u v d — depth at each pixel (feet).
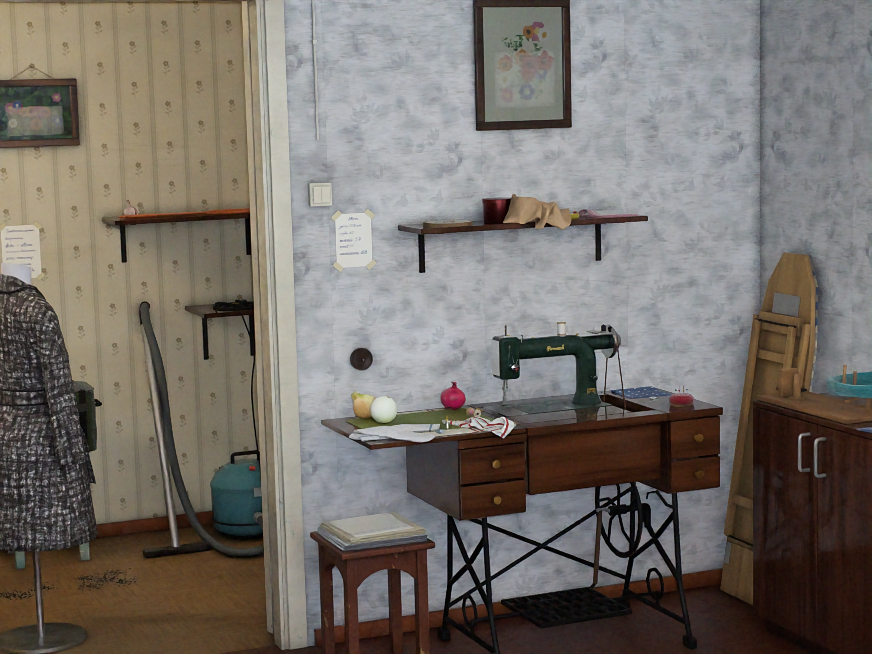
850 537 16.390
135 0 16.651
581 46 18.467
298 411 17.671
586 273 18.806
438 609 18.585
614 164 18.784
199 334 23.037
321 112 17.431
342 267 17.702
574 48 18.438
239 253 23.121
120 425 22.766
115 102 22.250
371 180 17.722
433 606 18.558
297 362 17.641
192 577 20.771
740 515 19.374
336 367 17.811
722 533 19.877
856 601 16.378
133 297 22.635
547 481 16.943
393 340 18.022
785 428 17.274
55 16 21.834
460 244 18.189
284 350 17.534
